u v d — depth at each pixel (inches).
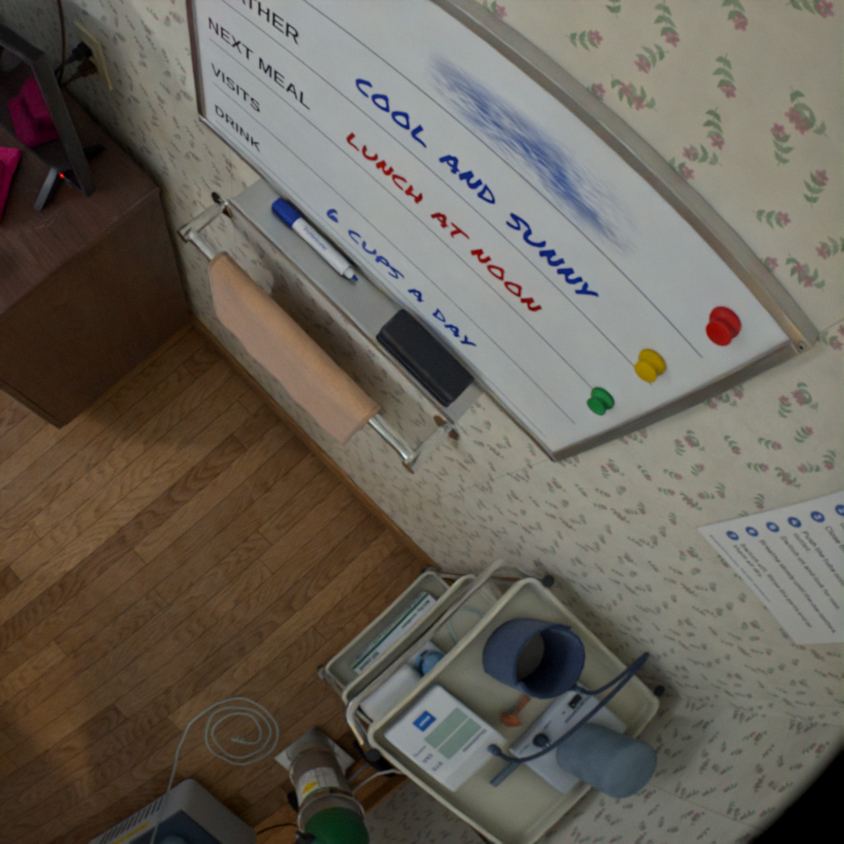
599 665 32.67
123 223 44.76
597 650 32.90
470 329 24.48
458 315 24.55
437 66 16.51
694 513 19.57
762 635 19.35
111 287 50.30
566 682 28.41
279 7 20.26
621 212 14.42
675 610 25.05
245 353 62.94
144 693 57.74
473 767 28.19
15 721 55.59
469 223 20.13
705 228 12.21
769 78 9.22
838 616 14.28
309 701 57.64
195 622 60.97
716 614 21.89
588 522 27.40
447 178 19.52
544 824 27.71
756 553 17.24
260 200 30.05
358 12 17.48
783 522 15.27
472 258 21.27
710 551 19.89
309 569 63.26
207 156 35.82
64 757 54.24
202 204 42.32
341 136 22.82
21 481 66.23
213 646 59.99
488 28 13.98
